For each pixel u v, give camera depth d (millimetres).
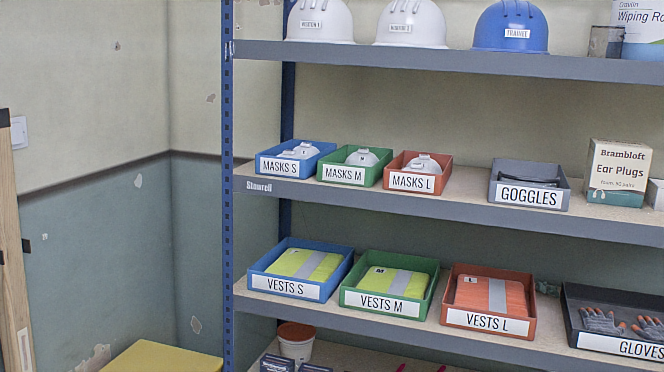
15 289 1449
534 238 1855
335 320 1609
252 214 2158
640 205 1432
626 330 1563
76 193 1726
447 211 1435
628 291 1697
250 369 1964
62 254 1696
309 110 1990
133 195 2008
